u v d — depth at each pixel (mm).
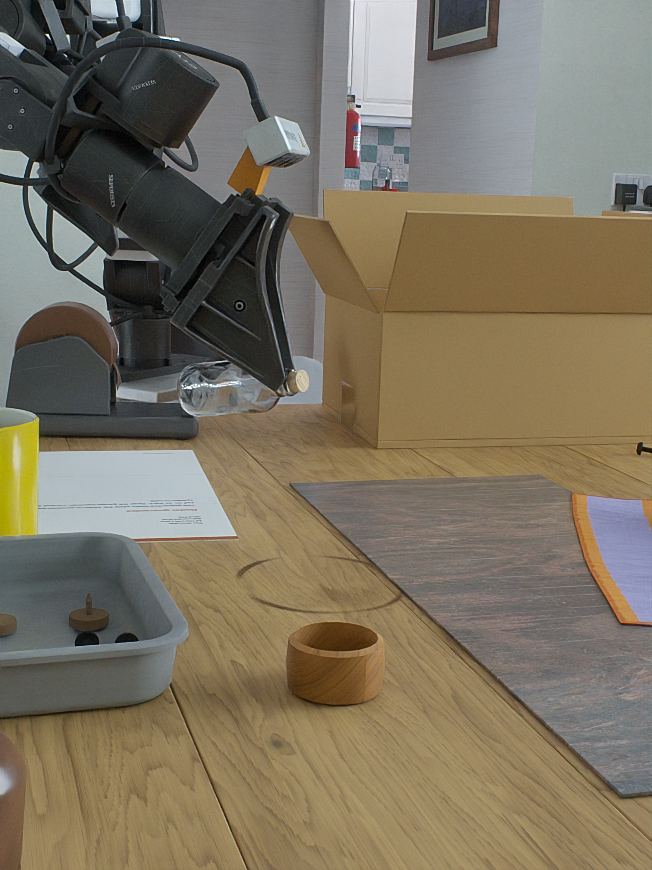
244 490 1039
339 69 5235
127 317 1494
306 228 1278
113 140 858
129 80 841
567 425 1261
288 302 5464
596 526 952
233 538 898
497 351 1227
